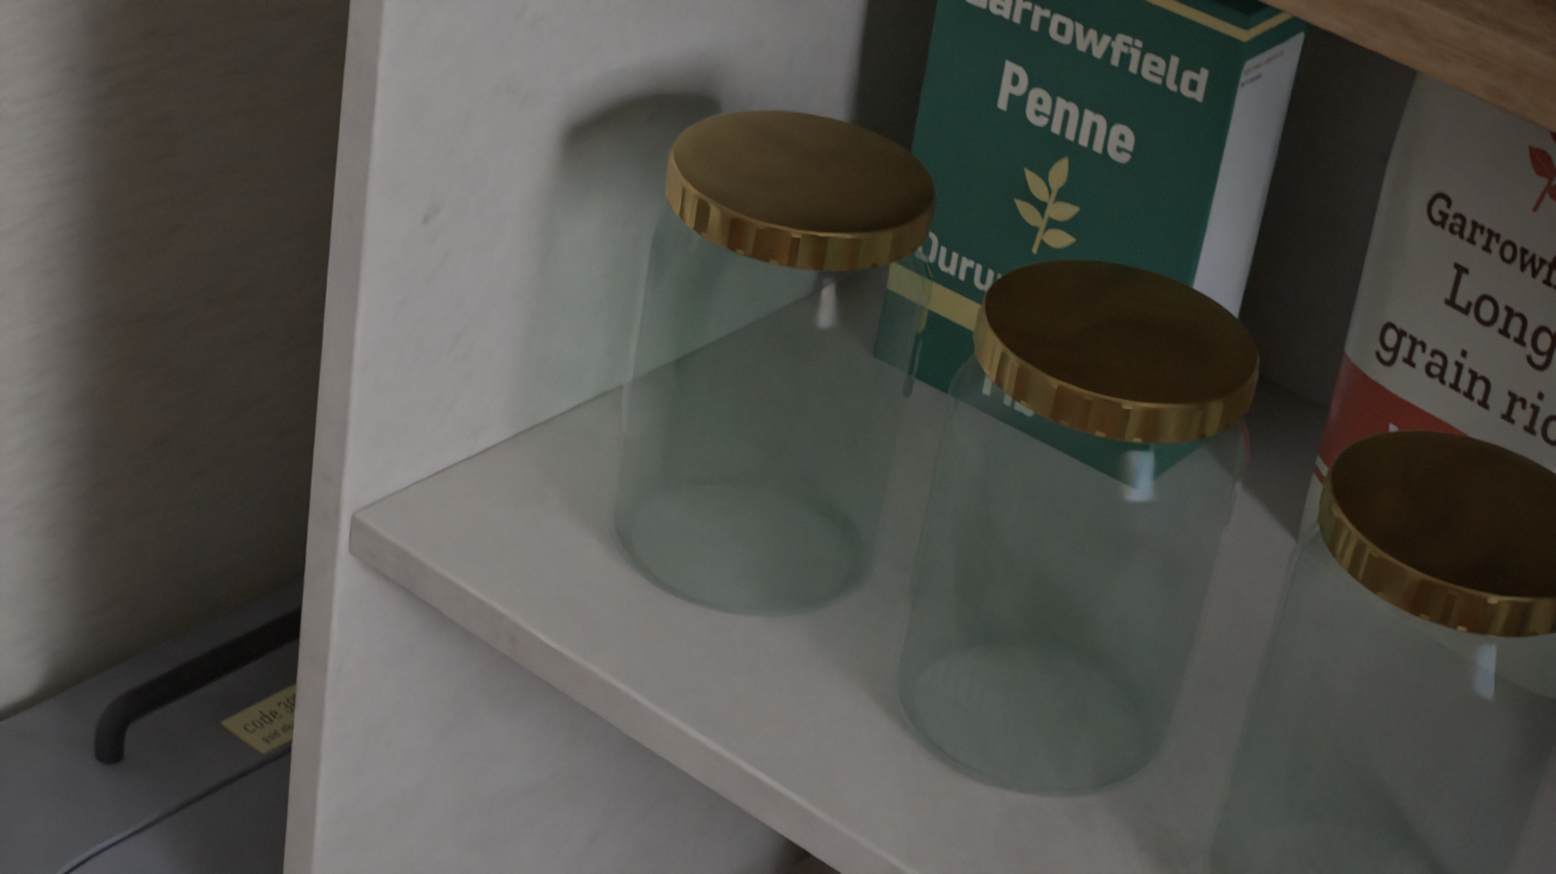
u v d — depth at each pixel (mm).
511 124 1018
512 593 1012
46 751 1326
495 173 1023
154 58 1260
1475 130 980
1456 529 821
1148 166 1059
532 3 997
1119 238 1078
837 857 925
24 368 1282
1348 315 1162
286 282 1392
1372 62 1117
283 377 1421
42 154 1234
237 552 1453
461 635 1133
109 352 1320
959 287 1137
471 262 1035
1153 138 1053
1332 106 1137
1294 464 1141
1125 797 946
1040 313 906
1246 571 1070
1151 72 1045
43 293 1271
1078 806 939
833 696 979
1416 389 1018
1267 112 1058
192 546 1424
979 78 1097
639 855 1321
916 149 1130
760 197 953
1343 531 823
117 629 1408
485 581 1016
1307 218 1162
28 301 1266
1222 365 890
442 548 1031
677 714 962
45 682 1384
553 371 1102
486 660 1154
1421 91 998
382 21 945
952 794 939
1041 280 925
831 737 959
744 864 1406
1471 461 856
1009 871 908
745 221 943
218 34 1284
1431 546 812
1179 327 908
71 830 1271
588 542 1044
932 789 940
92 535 1365
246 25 1295
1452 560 806
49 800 1291
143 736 1340
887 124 1208
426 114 981
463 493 1062
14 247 1246
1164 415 868
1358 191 1140
